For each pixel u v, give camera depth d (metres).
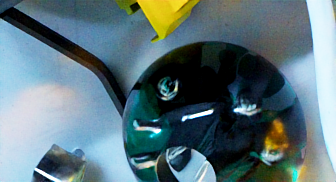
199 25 0.295
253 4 0.276
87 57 0.318
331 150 0.215
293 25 0.271
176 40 0.304
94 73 0.326
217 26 0.290
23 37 0.347
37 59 0.350
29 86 0.361
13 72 0.362
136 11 0.287
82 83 0.343
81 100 0.349
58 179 0.341
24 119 0.374
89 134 0.357
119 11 0.312
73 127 0.360
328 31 0.212
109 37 0.321
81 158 0.362
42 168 0.343
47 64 0.348
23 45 0.349
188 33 0.299
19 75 0.361
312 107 0.285
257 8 0.276
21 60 0.355
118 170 0.359
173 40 0.305
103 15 0.317
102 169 0.364
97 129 0.353
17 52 0.354
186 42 0.302
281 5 0.270
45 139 0.374
